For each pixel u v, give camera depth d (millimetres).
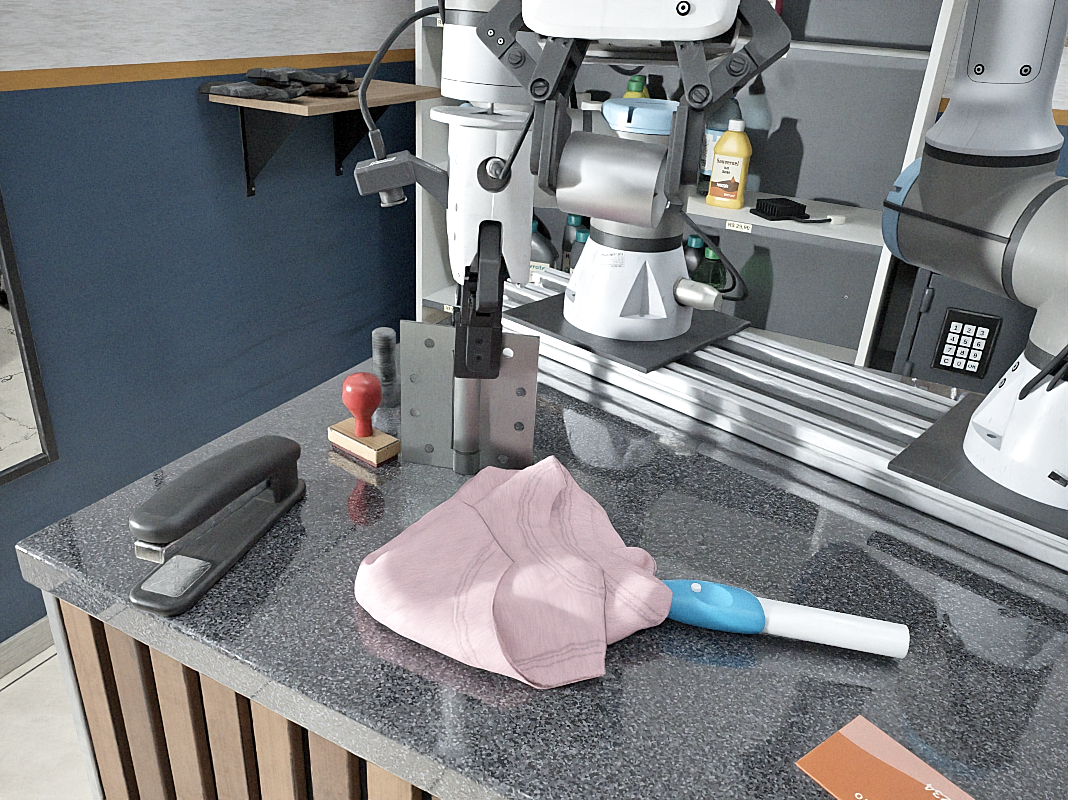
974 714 447
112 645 536
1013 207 583
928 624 511
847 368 783
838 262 2079
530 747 412
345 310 2285
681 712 437
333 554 539
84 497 1694
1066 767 419
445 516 523
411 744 411
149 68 1583
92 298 1598
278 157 1928
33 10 1372
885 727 436
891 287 1984
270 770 498
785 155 2046
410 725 420
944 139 607
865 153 1962
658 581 494
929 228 636
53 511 1639
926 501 618
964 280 639
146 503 478
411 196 2422
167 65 1615
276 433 675
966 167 598
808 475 663
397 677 448
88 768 617
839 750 419
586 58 430
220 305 1885
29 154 1425
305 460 640
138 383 1741
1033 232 568
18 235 1443
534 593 479
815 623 476
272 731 481
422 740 412
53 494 1630
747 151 1865
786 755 416
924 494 623
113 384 1688
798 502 626
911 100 1879
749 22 385
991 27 565
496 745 412
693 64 385
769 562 558
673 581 495
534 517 549
